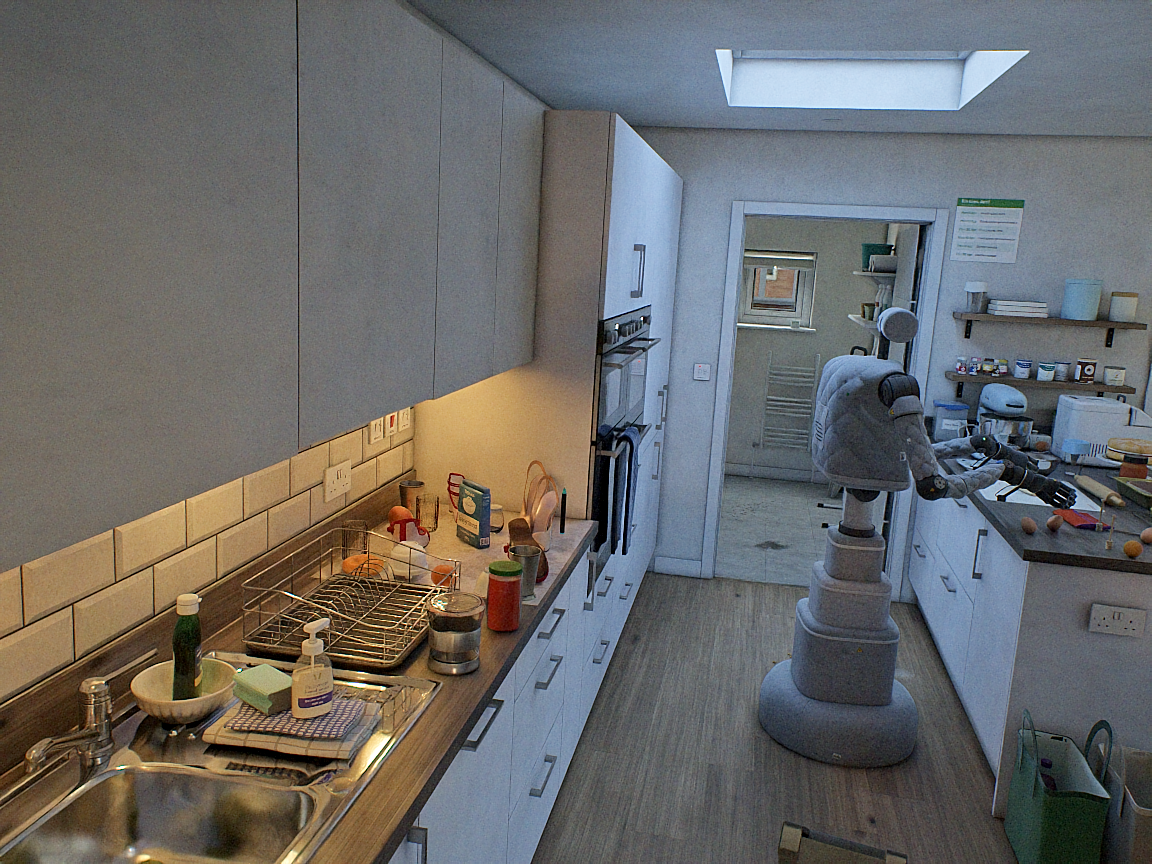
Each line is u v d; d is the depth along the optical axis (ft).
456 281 6.891
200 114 3.695
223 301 3.957
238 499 6.580
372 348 5.508
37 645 4.842
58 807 4.472
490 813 6.499
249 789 4.789
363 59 5.061
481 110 7.112
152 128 3.424
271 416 4.431
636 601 15.728
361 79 5.057
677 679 12.897
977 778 10.855
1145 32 8.557
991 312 14.994
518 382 9.553
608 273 9.286
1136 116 12.805
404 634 5.977
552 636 8.132
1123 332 15.027
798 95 13.244
